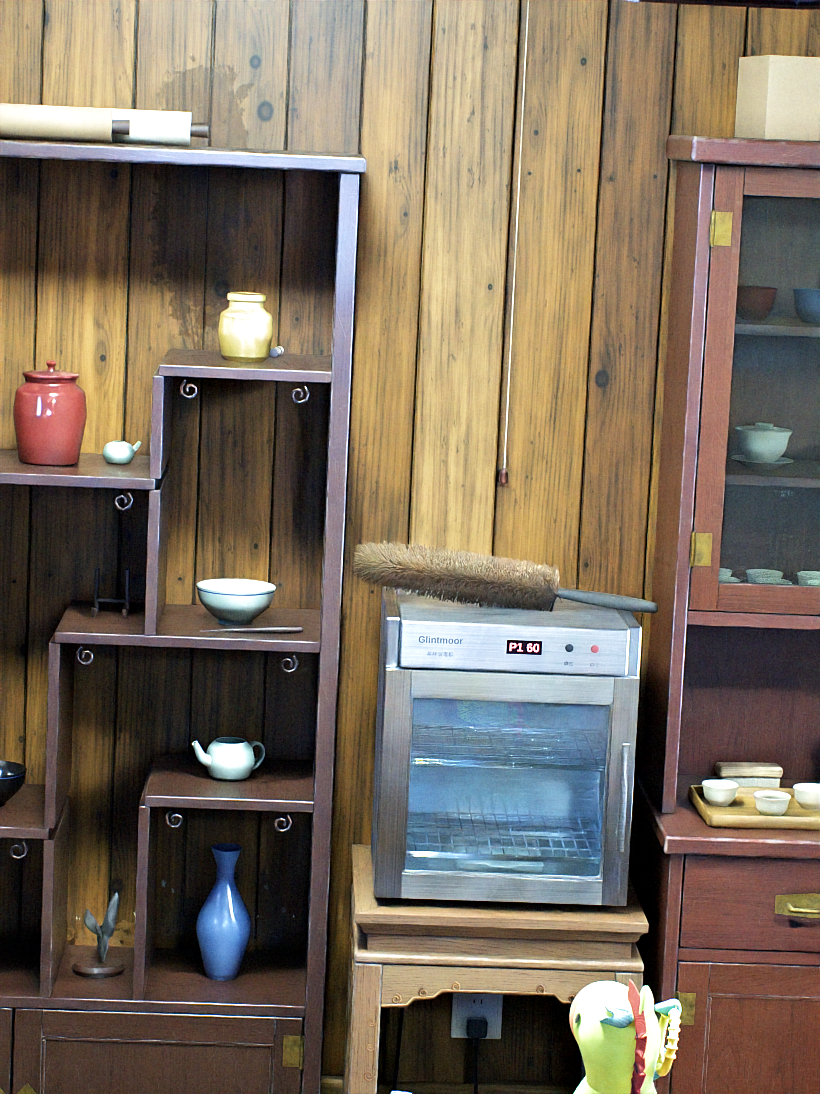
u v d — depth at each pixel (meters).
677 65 4.664
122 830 4.829
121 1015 4.539
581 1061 4.859
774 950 4.442
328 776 4.489
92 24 4.621
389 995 4.408
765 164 4.353
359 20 4.636
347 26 4.637
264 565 4.769
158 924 4.856
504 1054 4.915
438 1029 4.880
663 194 4.697
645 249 4.710
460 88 4.635
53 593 4.763
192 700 4.800
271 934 4.867
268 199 4.675
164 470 4.657
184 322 4.700
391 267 4.699
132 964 4.728
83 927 4.853
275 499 4.752
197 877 4.847
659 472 4.729
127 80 4.637
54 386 4.488
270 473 4.745
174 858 4.840
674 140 4.550
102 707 4.796
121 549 4.757
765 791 4.540
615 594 4.798
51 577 4.758
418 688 4.366
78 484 4.406
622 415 4.751
